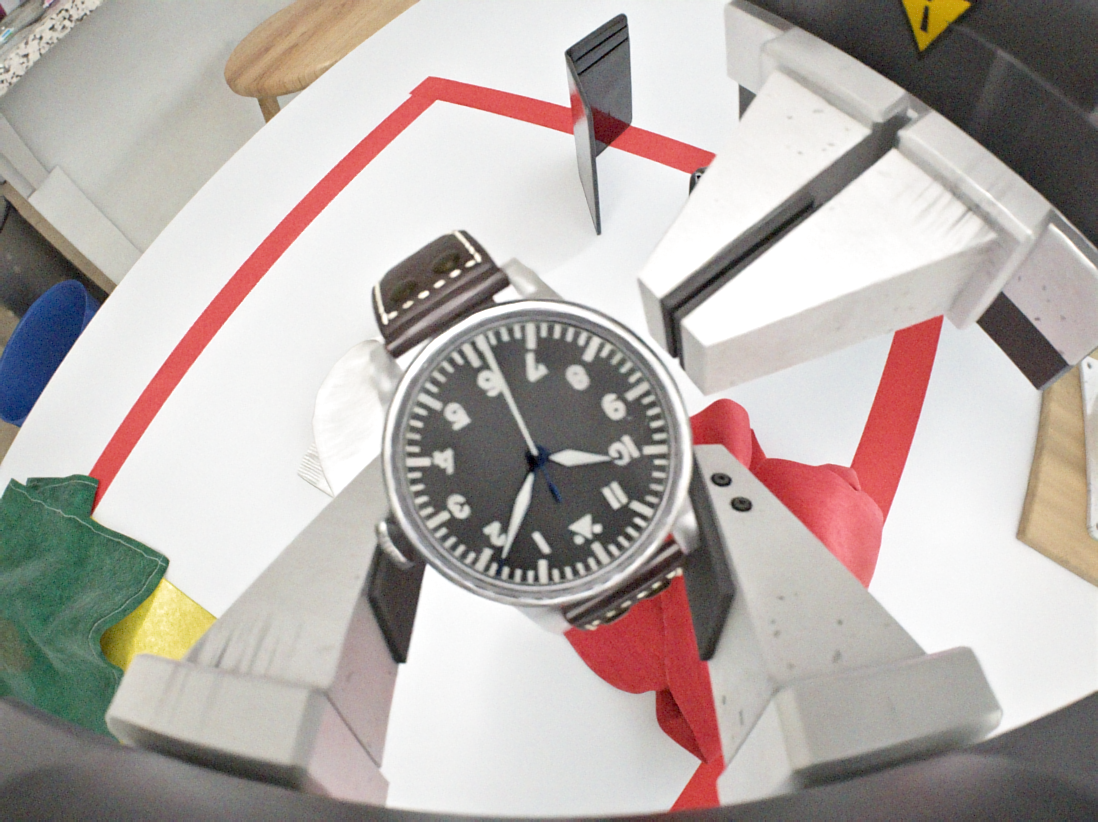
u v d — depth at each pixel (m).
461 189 0.402
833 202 0.074
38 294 0.976
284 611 0.065
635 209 0.371
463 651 0.267
